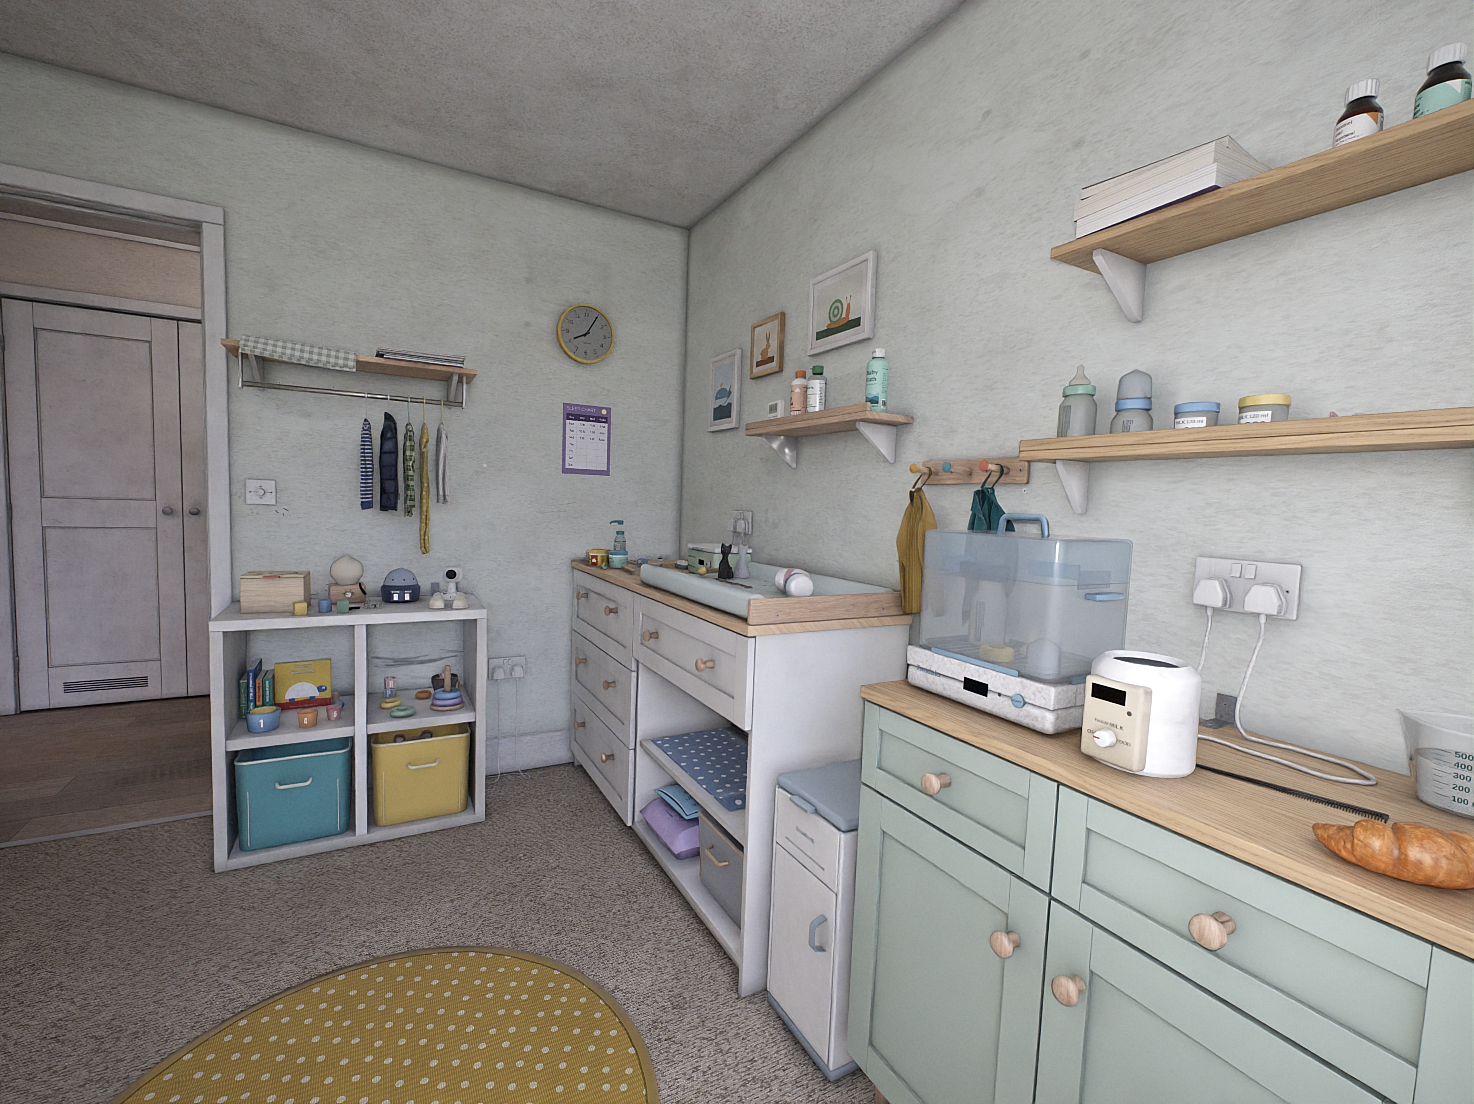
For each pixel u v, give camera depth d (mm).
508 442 2646
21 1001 1454
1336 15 960
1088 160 1295
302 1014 1441
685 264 2950
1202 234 1061
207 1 1654
